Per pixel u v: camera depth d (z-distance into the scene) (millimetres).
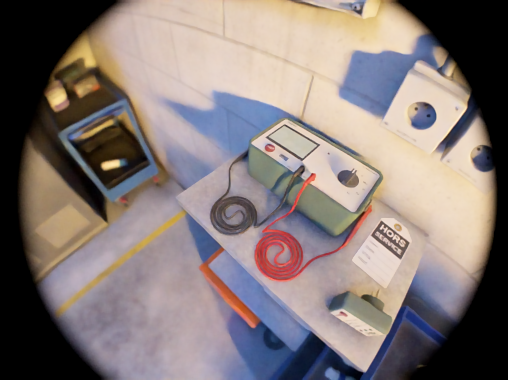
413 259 366
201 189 431
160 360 1015
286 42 372
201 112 745
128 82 1099
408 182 372
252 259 354
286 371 876
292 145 397
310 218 394
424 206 374
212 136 797
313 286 334
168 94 842
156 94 927
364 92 334
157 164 1798
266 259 352
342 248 374
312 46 344
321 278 342
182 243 1410
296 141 404
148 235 1426
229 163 477
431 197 354
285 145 395
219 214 400
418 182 357
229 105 610
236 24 417
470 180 242
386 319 256
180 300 1205
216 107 662
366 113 354
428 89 223
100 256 1312
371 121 356
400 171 371
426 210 375
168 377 971
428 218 381
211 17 447
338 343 286
